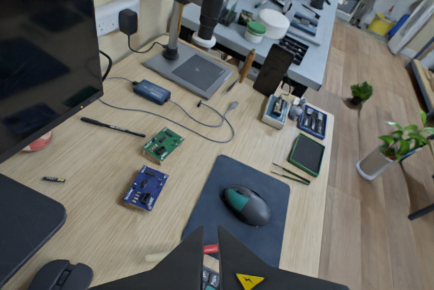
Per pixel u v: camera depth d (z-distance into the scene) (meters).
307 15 1.256
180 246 0.100
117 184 0.471
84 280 0.344
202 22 0.631
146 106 0.622
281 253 0.474
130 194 0.442
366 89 2.300
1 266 0.338
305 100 0.711
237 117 0.692
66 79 0.339
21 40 0.258
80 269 0.355
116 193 0.460
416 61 3.382
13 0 0.233
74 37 0.316
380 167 1.691
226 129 0.649
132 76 0.680
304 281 0.075
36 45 0.276
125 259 0.396
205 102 0.695
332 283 0.073
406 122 2.517
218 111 0.685
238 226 0.480
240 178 0.555
